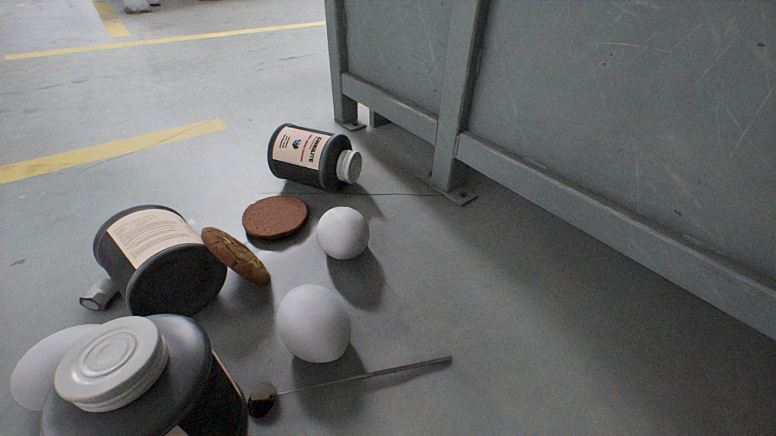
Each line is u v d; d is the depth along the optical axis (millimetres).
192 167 571
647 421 284
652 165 300
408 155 622
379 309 363
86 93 814
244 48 1169
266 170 570
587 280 401
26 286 374
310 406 286
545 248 442
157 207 363
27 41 1167
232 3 1906
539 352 329
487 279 399
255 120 721
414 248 435
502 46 372
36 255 409
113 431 180
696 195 283
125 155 596
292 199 483
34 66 961
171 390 197
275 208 467
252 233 431
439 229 465
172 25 1423
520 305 371
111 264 314
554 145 367
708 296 291
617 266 420
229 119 722
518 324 353
